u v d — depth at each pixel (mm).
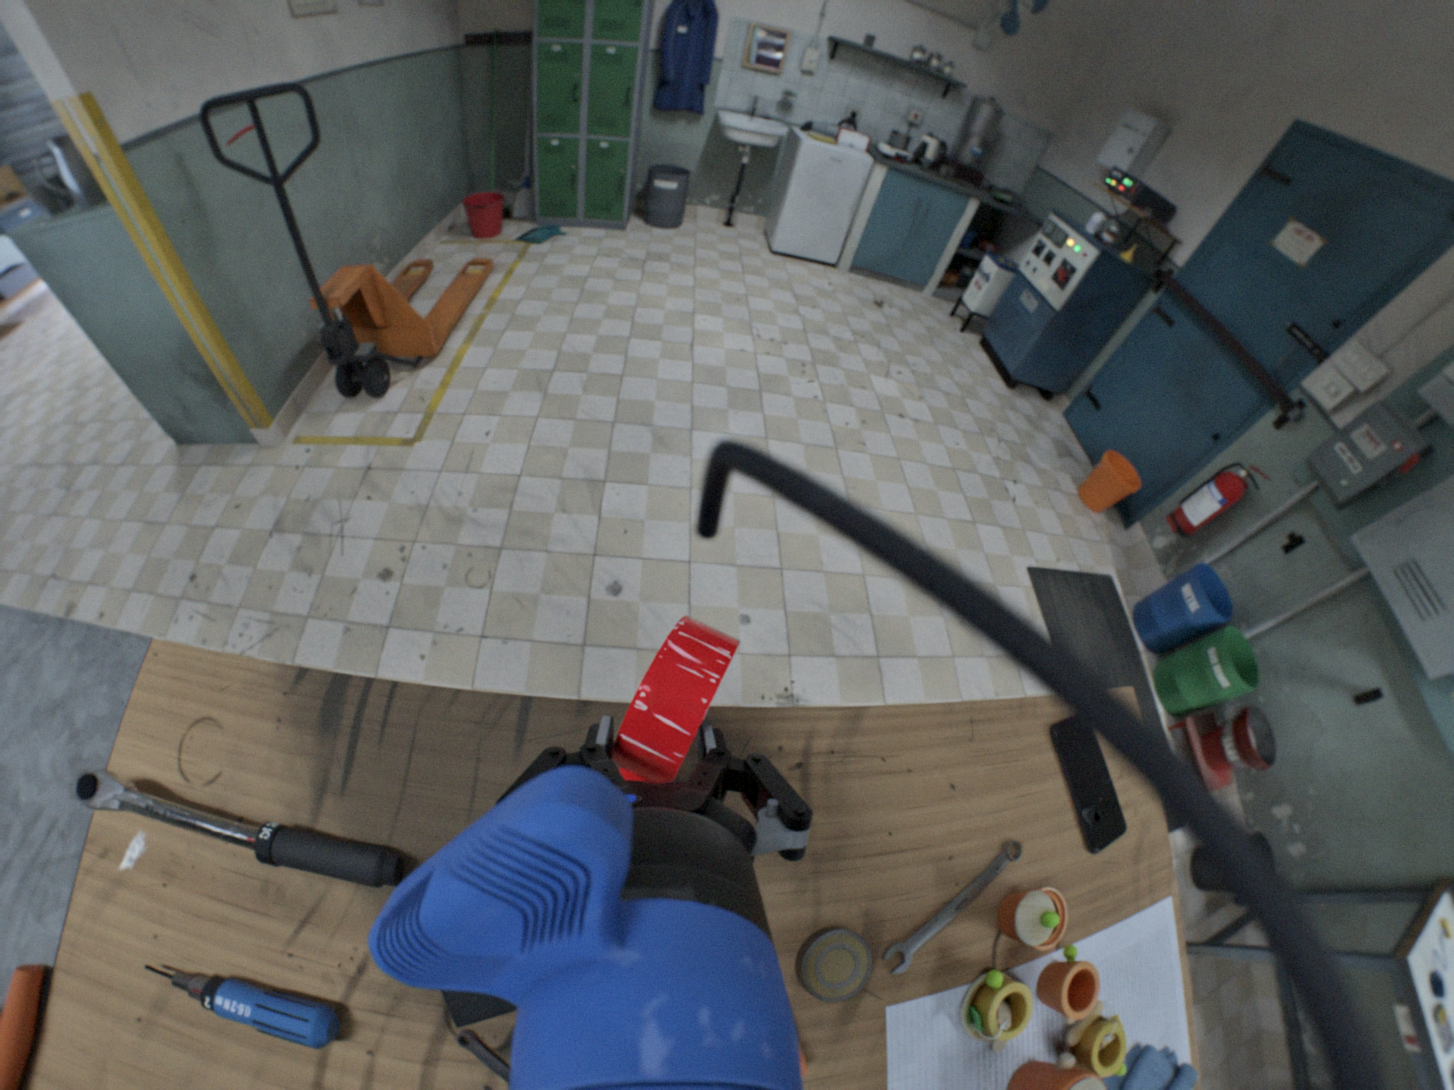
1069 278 1928
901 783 398
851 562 1646
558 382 1873
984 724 441
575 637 1343
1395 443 728
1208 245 1406
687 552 1553
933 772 407
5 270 1442
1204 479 1623
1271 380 1204
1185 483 1734
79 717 255
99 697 272
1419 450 659
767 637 1446
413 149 1843
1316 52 659
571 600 1399
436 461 1572
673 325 2217
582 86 1923
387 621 1252
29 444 1193
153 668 305
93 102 406
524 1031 76
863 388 2210
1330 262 887
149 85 503
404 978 85
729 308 2392
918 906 340
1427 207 531
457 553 1407
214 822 238
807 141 2194
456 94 2027
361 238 1693
